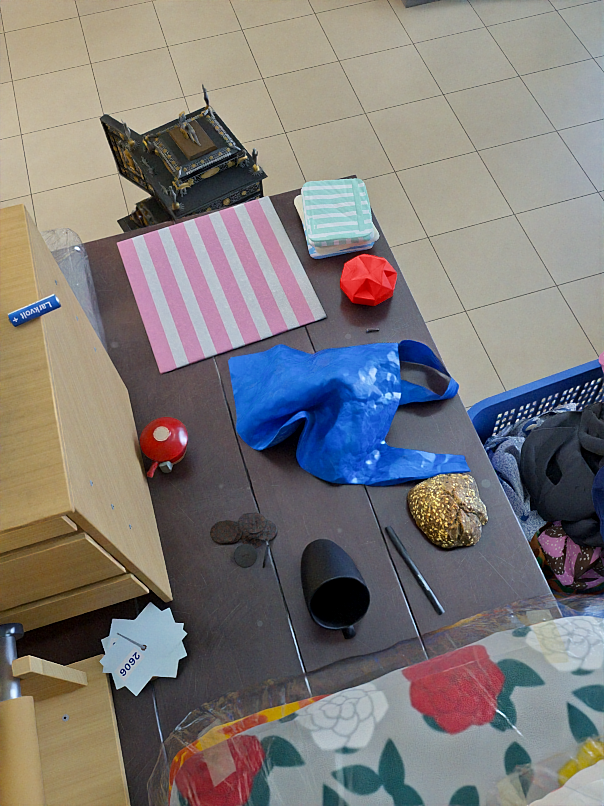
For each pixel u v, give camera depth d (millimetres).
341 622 890
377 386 1023
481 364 1955
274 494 1037
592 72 2495
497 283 2081
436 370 1127
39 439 610
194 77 2542
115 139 1998
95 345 936
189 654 936
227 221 1278
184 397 1117
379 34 2625
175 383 1129
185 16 2707
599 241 2143
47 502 583
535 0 2692
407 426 1082
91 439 736
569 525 1176
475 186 2261
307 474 1050
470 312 2036
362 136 2380
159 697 912
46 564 674
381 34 2624
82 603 826
